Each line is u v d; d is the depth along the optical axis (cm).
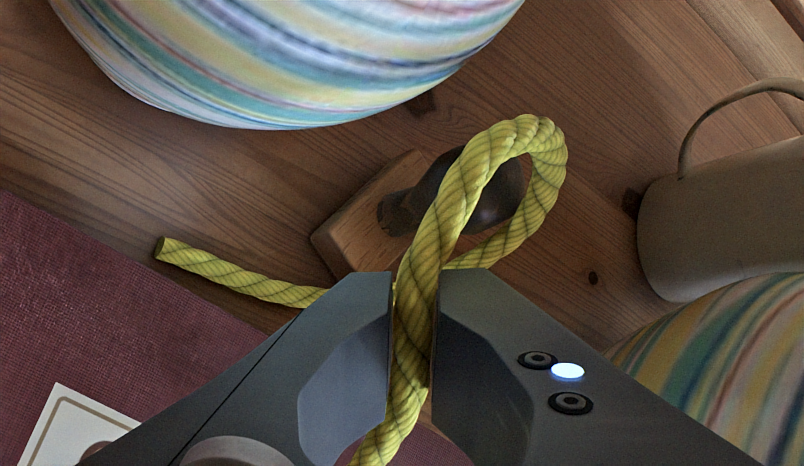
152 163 19.5
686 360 16.3
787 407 13.7
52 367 16.5
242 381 9.9
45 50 18.5
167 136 19.6
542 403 7.5
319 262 21.2
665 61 25.3
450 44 11.4
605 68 24.3
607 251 24.8
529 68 23.2
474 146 11.0
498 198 15.6
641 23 24.8
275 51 11.0
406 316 11.4
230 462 6.4
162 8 10.9
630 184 25.0
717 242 21.7
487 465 9.6
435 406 11.2
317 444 10.4
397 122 21.7
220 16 10.6
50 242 16.3
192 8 10.7
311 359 10.0
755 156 20.6
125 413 17.1
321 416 10.2
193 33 11.1
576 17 23.7
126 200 19.4
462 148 16.1
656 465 6.1
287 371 9.8
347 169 21.3
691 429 6.4
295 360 10.1
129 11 11.3
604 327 24.9
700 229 22.3
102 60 14.2
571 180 24.0
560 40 23.5
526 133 11.3
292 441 8.3
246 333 17.8
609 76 24.4
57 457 16.7
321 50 10.9
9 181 18.5
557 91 23.6
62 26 18.6
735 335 15.5
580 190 24.2
